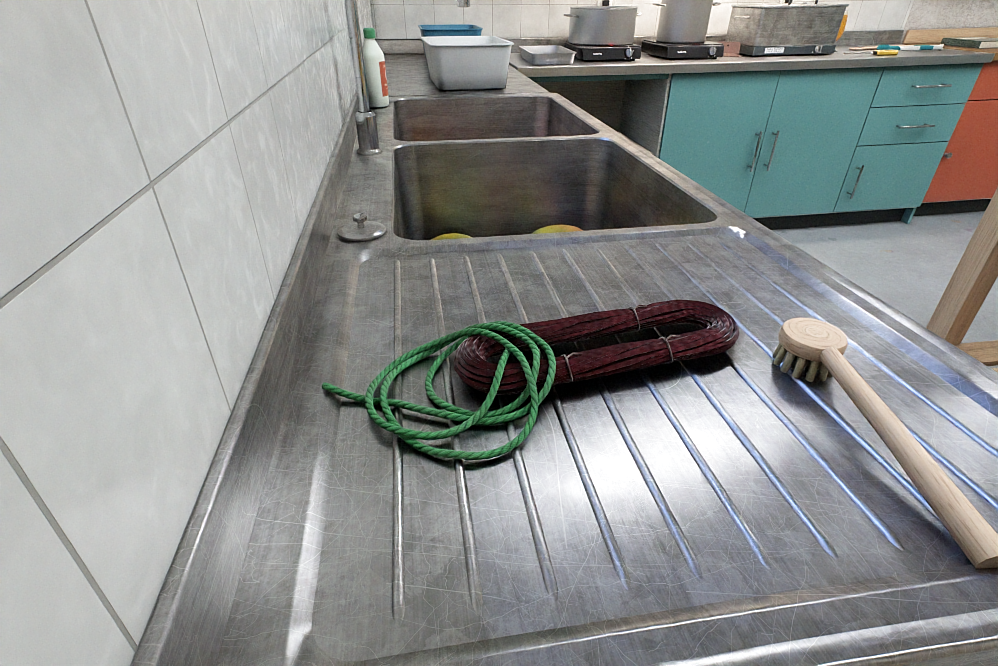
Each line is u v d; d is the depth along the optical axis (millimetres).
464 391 480
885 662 284
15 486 170
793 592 320
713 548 346
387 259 715
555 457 412
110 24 250
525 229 1367
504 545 347
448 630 302
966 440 430
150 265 265
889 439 395
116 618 216
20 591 169
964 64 2775
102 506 212
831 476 397
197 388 305
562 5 2853
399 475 393
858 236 3097
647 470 398
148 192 269
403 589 320
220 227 363
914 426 444
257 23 507
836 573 332
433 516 366
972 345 1709
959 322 1663
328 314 581
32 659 172
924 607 308
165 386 269
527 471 400
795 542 350
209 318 331
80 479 200
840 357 456
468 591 321
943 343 532
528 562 337
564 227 1229
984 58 2740
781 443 426
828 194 3043
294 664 281
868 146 2927
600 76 2536
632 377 498
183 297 298
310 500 370
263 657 284
